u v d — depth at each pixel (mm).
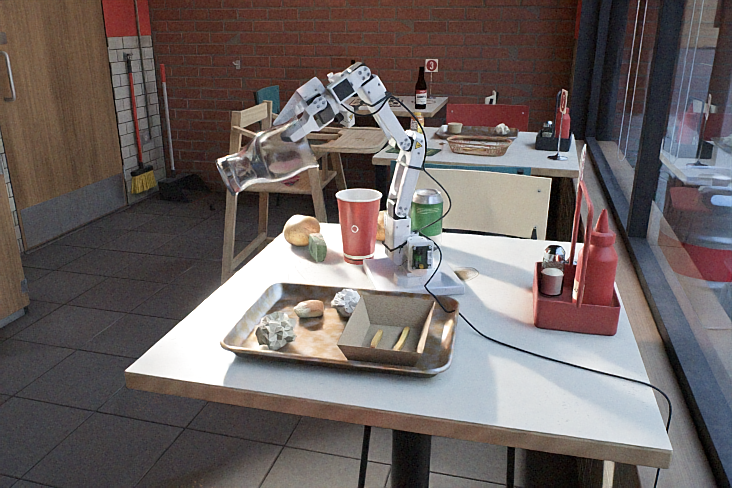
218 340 925
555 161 2111
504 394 792
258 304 1002
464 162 2092
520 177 1639
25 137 3283
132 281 2996
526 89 3781
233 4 4068
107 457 1784
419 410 759
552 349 900
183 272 3106
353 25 3914
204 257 3302
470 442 1853
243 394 804
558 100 2369
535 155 2205
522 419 742
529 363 863
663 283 1473
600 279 922
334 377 829
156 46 4310
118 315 2649
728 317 2506
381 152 2248
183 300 2795
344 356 880
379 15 3855
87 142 3760
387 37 3886
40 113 3370
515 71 3762
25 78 3245
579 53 3268
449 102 3922
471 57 3797
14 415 1971
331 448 1827
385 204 3839
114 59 3931
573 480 1697
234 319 990
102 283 2973
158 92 4423
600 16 3139
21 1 3168
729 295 2472
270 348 894
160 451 1810
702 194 2387
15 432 1889
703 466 901
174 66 4327
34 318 2620
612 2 3103
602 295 931
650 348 1231
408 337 928
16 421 1942
